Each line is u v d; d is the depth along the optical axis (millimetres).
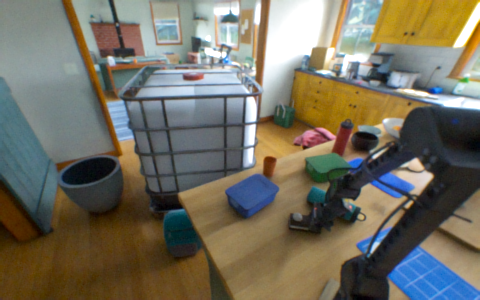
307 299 634
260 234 826
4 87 1881
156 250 1750
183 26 8175
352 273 503
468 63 2453
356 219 873
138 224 1967
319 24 3573
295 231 840
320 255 755
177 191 1871
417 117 351
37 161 2076
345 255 757
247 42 5681
